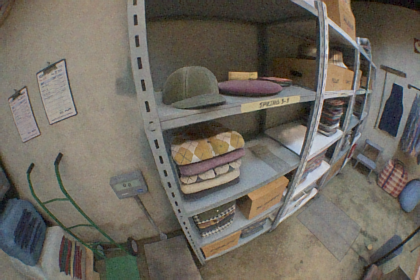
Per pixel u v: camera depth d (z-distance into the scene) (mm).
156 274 808
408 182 716
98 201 810
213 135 552
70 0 263
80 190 717
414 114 510
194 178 517
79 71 481
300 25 611
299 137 979
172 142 537
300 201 1217
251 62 842
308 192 1319
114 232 993
